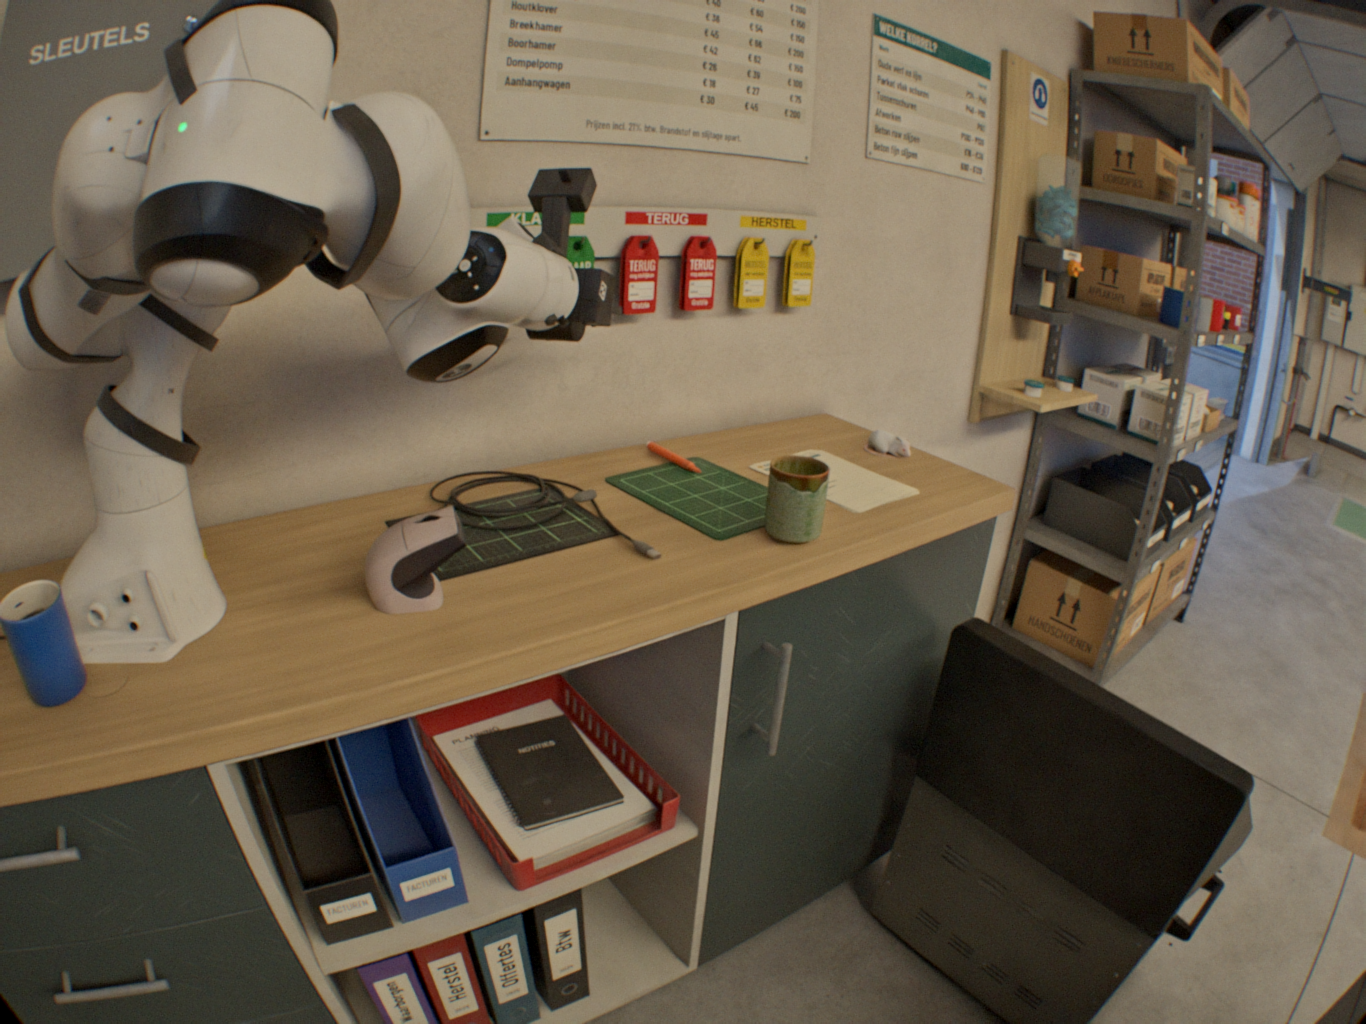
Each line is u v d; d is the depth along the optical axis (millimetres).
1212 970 1095
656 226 1123
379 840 924
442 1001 880
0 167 485
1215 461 4631
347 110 379
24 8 415
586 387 1168
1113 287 1804
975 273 1660
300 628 688
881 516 1037
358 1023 891
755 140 1182
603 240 1080
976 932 1143
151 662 592
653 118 1063
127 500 570
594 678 1197
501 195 979
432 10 814
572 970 1023
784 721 1028
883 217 1422
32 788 421
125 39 528
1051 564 2158
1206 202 1470
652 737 1080
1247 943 1133
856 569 1003
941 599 1175
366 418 975
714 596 829
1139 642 2186
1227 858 923
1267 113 2610
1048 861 984
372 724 649
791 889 1248
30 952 438
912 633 1155
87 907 487
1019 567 2296
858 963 1277
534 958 1009
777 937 1346
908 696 1224
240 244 326
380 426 991
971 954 1252
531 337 874
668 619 800
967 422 1827
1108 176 1738
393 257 459
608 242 1086
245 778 795
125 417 547
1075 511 2056
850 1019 1148
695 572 861
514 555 865
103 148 311
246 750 555
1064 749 953
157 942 548
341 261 468
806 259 1292
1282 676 2141
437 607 749
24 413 662
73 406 708
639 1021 1141
